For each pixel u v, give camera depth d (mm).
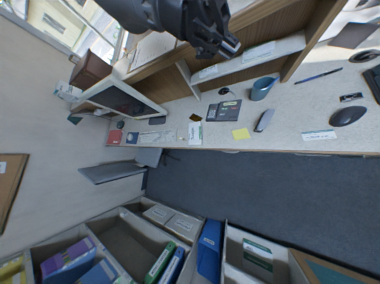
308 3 241
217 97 562
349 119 300
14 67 655
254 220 933
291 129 383
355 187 702
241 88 505
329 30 436
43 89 757
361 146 299
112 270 615
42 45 748
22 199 692
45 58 762
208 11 151
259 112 446
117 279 570
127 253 905
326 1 221
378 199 651
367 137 296
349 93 329
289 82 413
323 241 725
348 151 310
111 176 716
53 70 797
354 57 348
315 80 376
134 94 406
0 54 615
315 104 364
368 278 567
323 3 228
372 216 651
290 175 871
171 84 560
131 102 490
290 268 694
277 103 420
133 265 814
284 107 406
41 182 760
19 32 667
